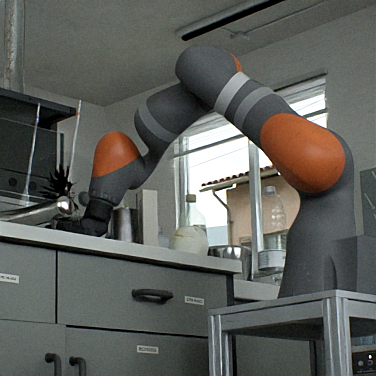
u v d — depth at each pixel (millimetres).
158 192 7243
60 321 2238
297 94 6426
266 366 3008
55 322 2235
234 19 6120
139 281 2434
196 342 2534
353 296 2162
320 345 2599
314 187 2407
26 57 6819
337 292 2124
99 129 7761
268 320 2245
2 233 2135
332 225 2367
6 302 2144
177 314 2505
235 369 2618
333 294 2126
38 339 2143
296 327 2545
